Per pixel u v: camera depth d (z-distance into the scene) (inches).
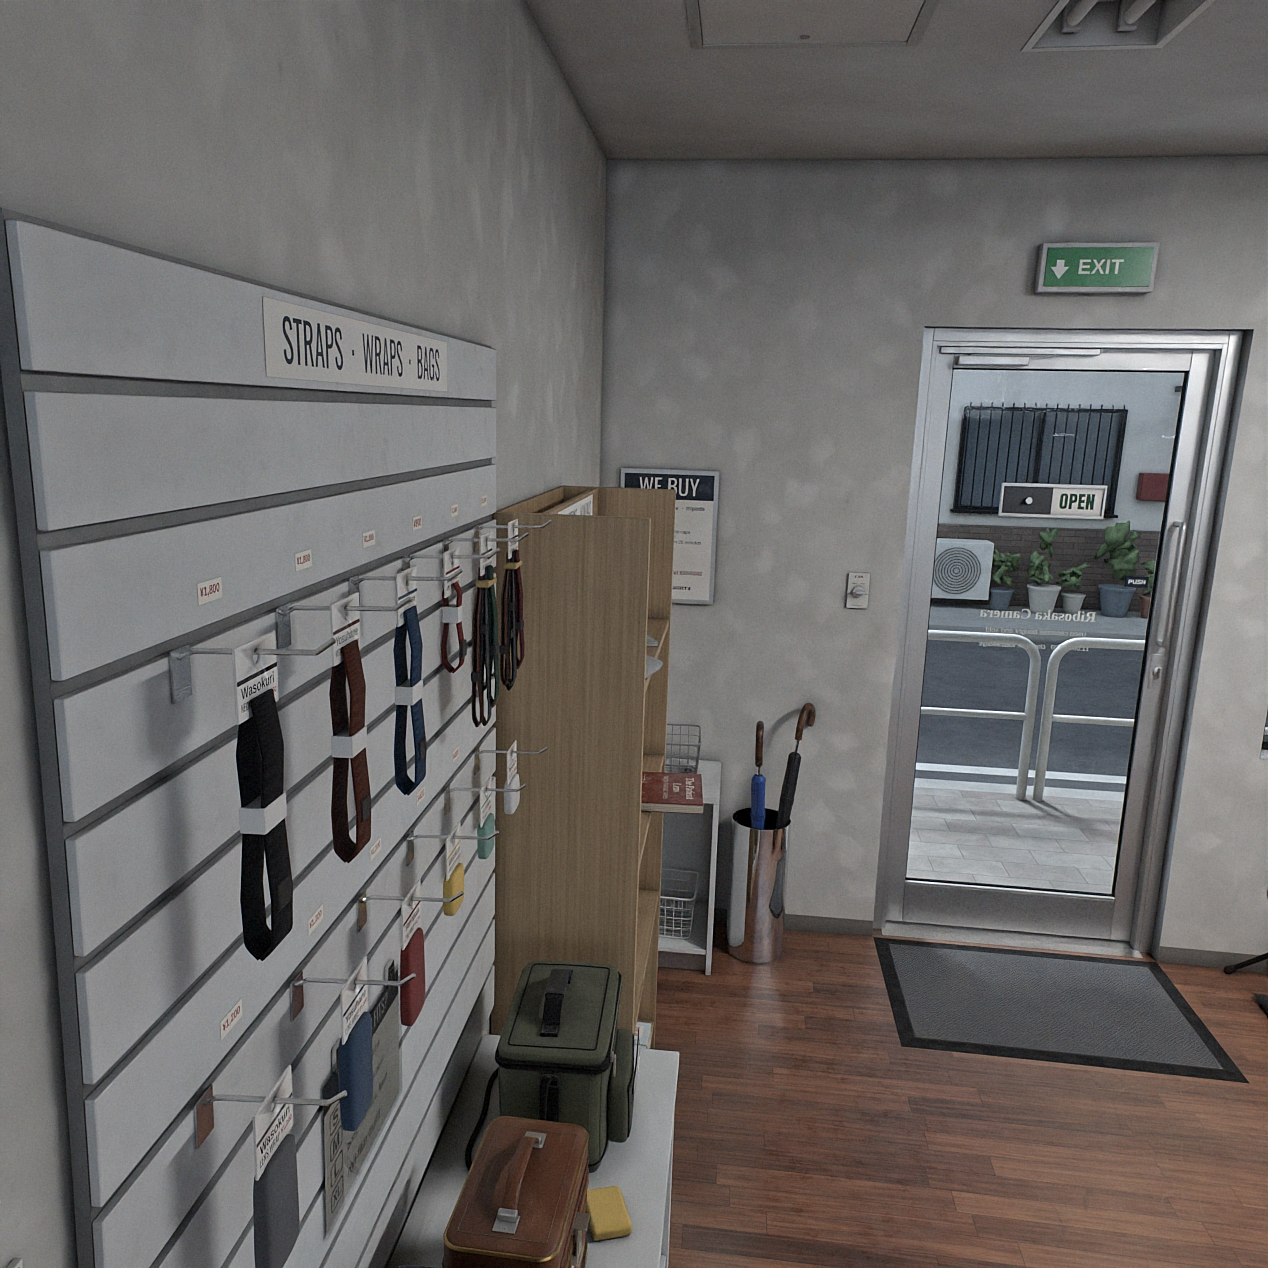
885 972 137.05
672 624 140.26
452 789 65.10
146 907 32.55
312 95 43.18
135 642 30.51
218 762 35.81
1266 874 138.47
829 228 127.89
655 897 112.91
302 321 40.71
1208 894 139.87
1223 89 98.09
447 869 56.61
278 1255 36.16
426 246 58.97
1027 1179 101.24
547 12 82.37
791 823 144.24
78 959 29.32
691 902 147.13
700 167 128.08
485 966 79.13
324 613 44.30
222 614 35.53
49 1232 29.97
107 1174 30.83
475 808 73.17
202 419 33.62
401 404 53.08
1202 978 138.90
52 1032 29.43
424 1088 64.06
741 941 138.14
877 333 129.77
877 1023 125.61
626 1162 70.08
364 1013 44.19
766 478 134.89
